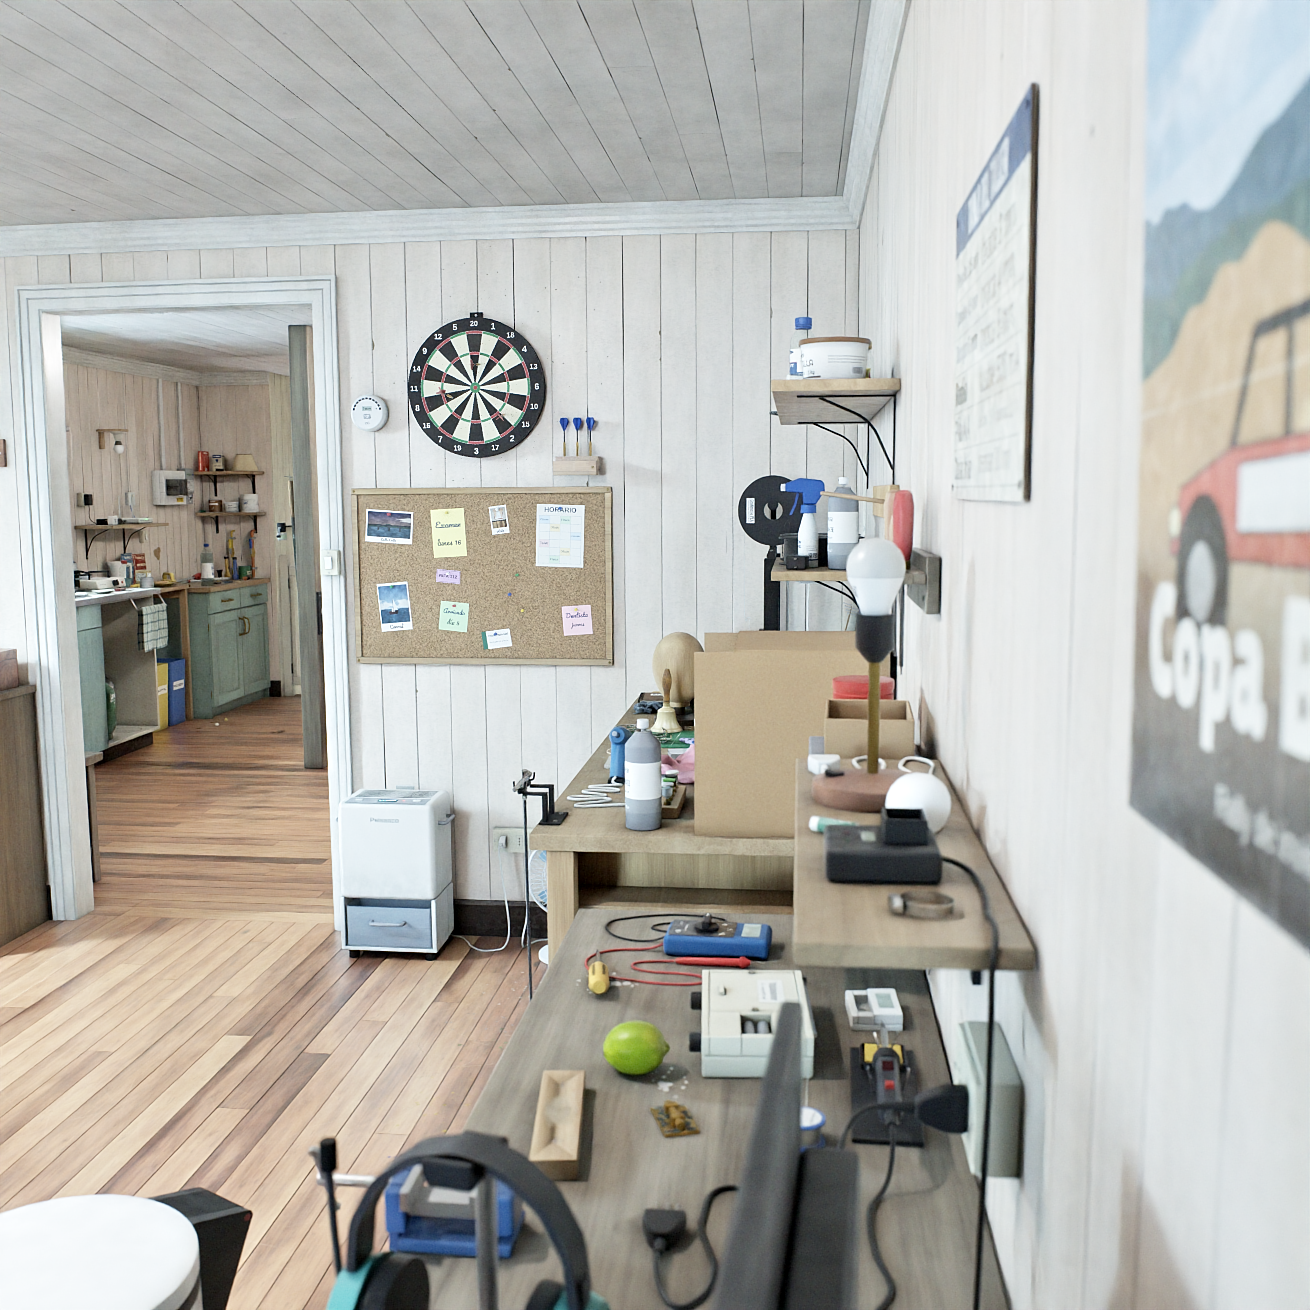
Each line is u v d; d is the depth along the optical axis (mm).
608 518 3991
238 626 8661
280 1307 2263
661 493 3983
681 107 2891
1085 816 777
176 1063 3253
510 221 3900
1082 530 791
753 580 3982
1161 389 612
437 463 4047
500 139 3145
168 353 7757
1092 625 763
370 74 2641
